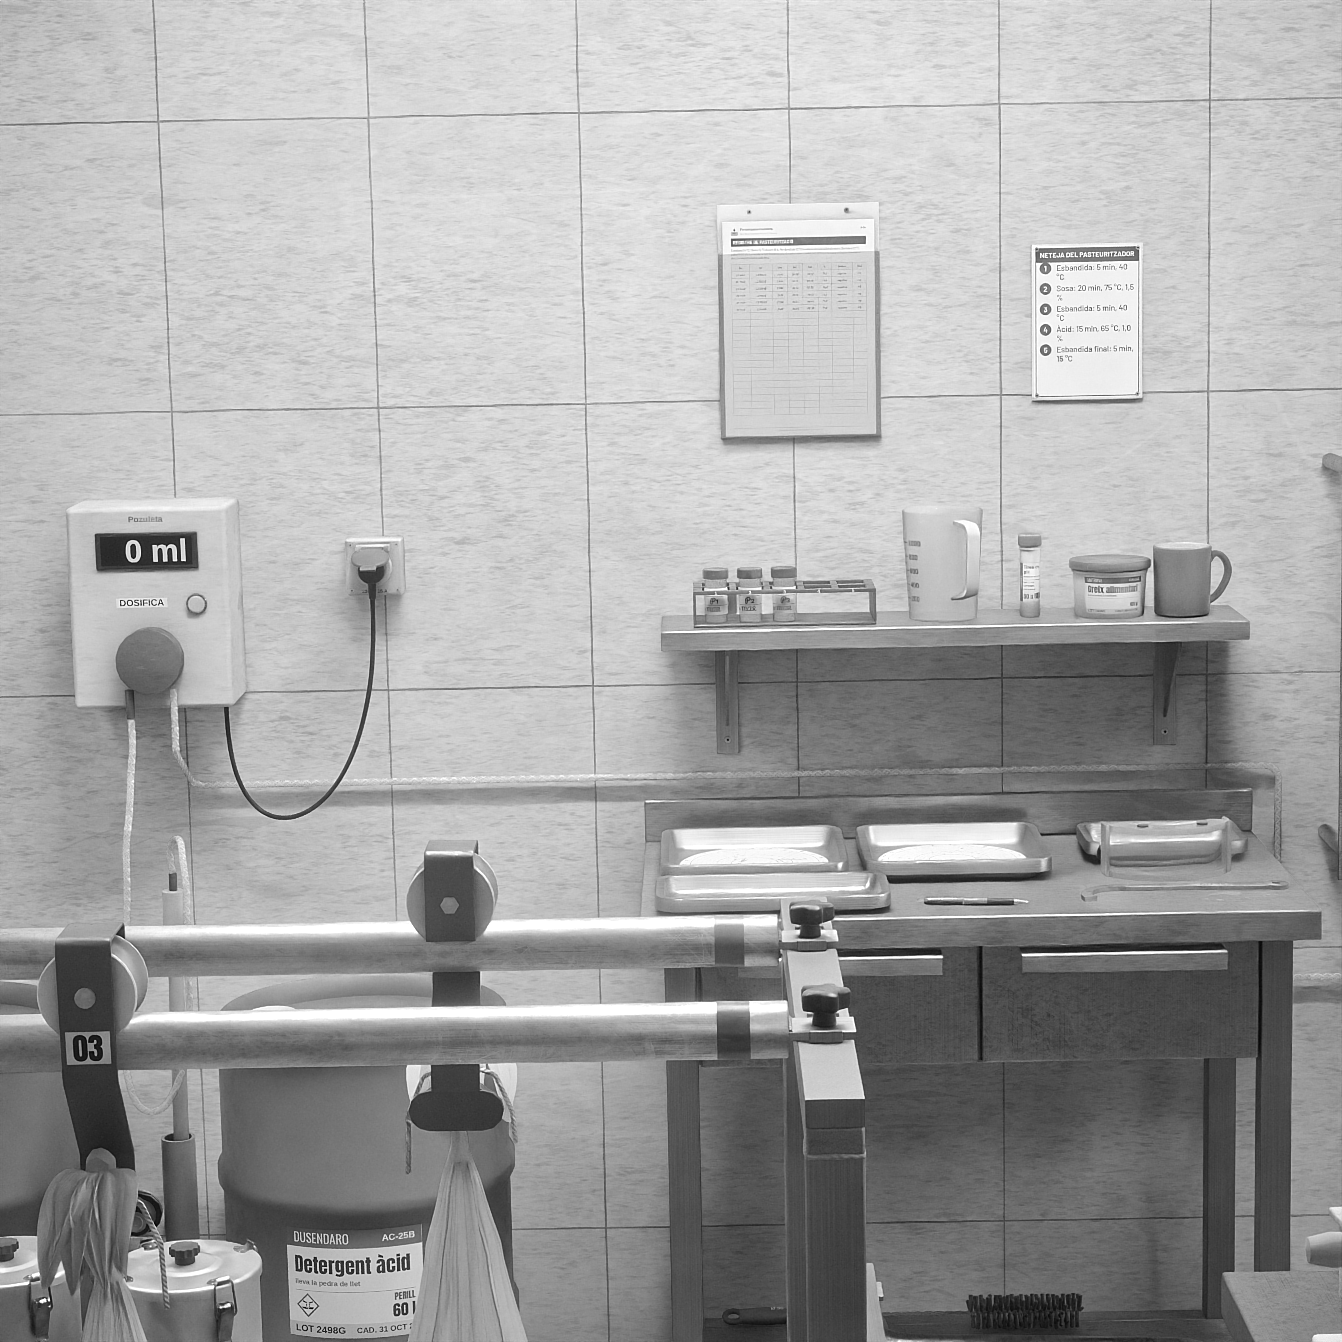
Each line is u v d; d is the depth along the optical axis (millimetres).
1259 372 4231
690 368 4233
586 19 4163
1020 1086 4387
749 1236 4422
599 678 4300
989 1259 4426
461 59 4171
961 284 4215
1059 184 4193
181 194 4200
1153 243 4205
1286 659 4292
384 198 4200
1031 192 4195
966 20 4161
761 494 4259
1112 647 4290
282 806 4329
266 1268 3967
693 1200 3905
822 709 4305
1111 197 4196
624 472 4256
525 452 4252
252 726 4312
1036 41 4165
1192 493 4257
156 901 4351
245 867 4343
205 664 4167
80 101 4182
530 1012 2191
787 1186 2630
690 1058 2193
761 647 4120
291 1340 3959
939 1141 4399
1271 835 4330
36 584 4283
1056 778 4319
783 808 4290
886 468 4253
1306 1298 2586
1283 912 3814
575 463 4254
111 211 4204
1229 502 4259
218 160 4193
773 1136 4399
